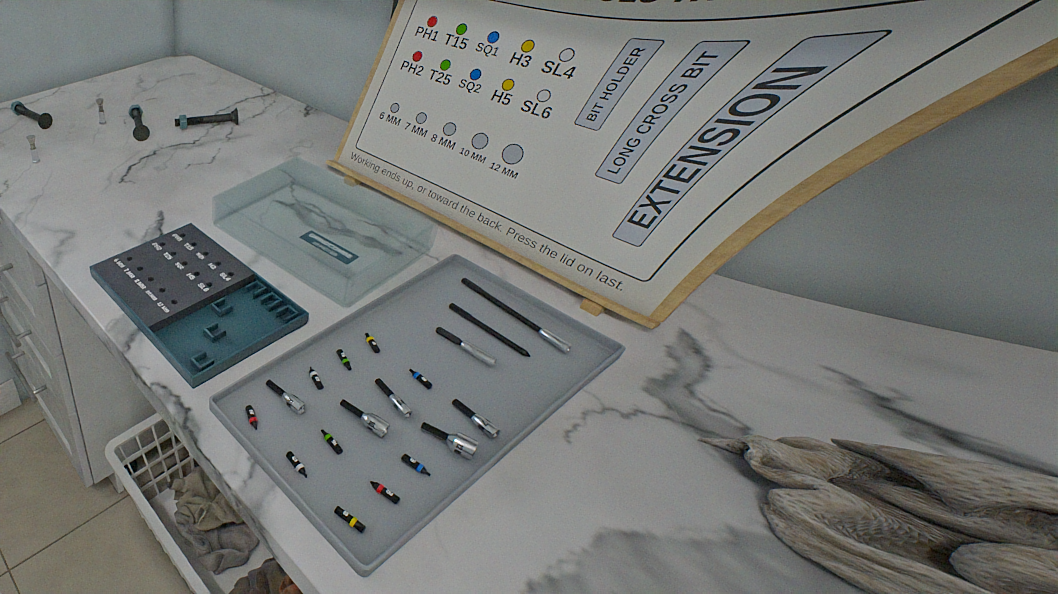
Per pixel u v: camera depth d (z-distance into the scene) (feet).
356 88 3.187
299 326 2.047
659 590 1.379
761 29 1.798
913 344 1.940
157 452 5.034
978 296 1.939
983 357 1.916
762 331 1.963
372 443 1.665
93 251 2.480
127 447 4.478
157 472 4.885
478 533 1.460
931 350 1.926
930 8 1.692
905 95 1.693
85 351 3.657
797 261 2.050
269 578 3.733
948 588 1.415
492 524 1.476
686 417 1.710
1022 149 1.821
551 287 2.155
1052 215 1.846
